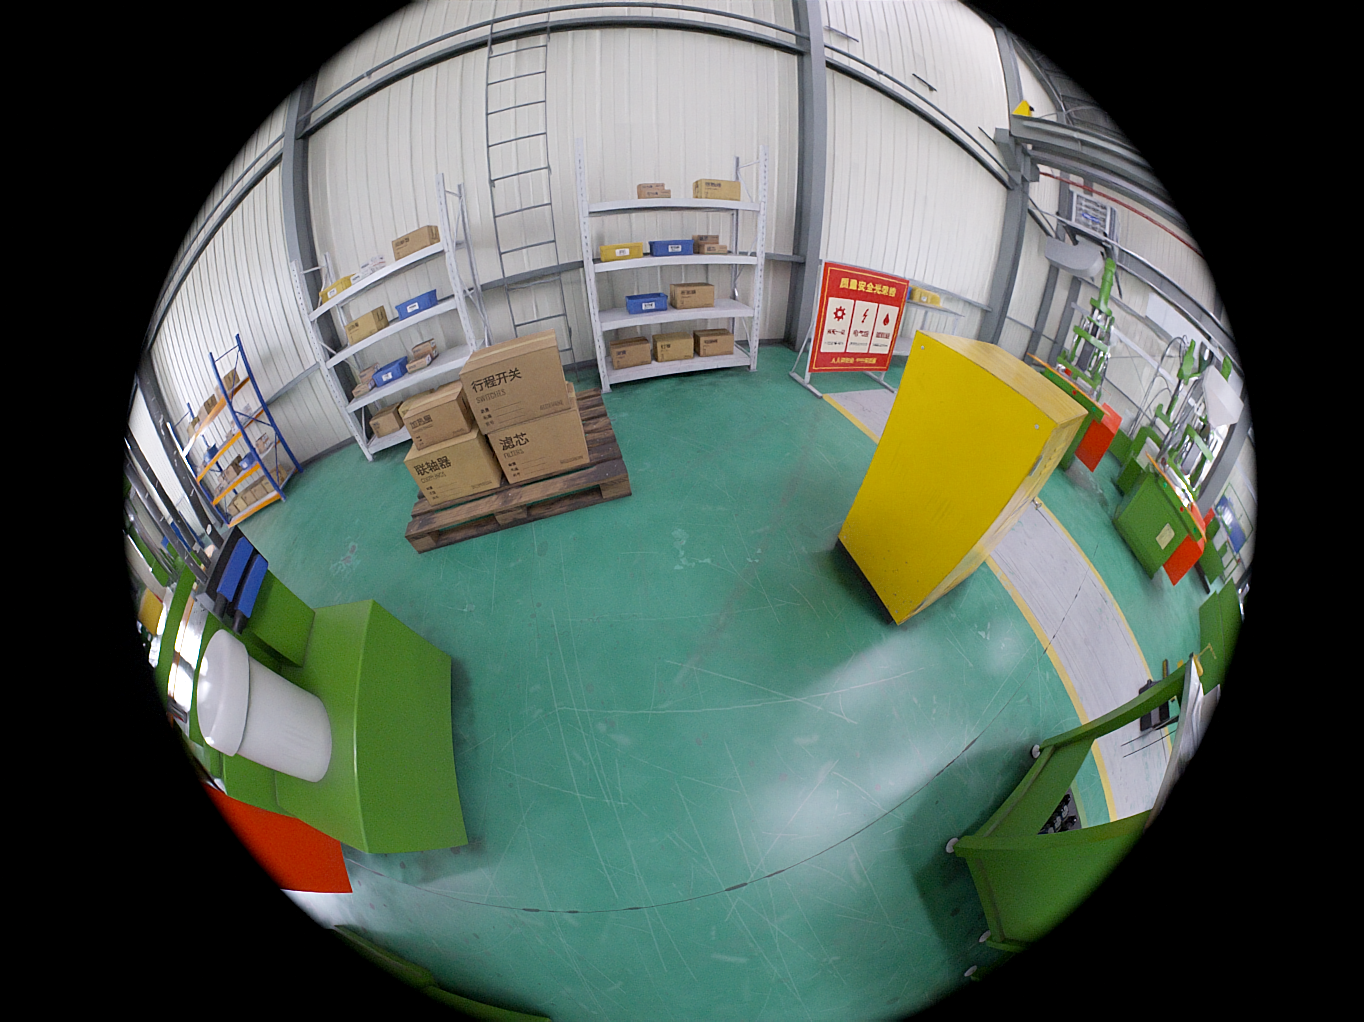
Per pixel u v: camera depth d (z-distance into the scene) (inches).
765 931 12.00
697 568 50.42
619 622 43.81
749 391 93.03
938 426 27.81
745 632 42.58
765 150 52.97
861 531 44.80
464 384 41.32
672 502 60.75
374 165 28.29
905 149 65.22
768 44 30.54
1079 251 62.56
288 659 13.06
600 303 97.24
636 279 94.58
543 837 21.24
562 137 51.91
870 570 43.98
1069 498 58.91
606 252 69.88
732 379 99.10
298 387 60.46
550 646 40.59
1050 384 22.78
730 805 25.92
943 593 40.88
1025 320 155.02
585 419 73.01
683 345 96.34
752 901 15.85
